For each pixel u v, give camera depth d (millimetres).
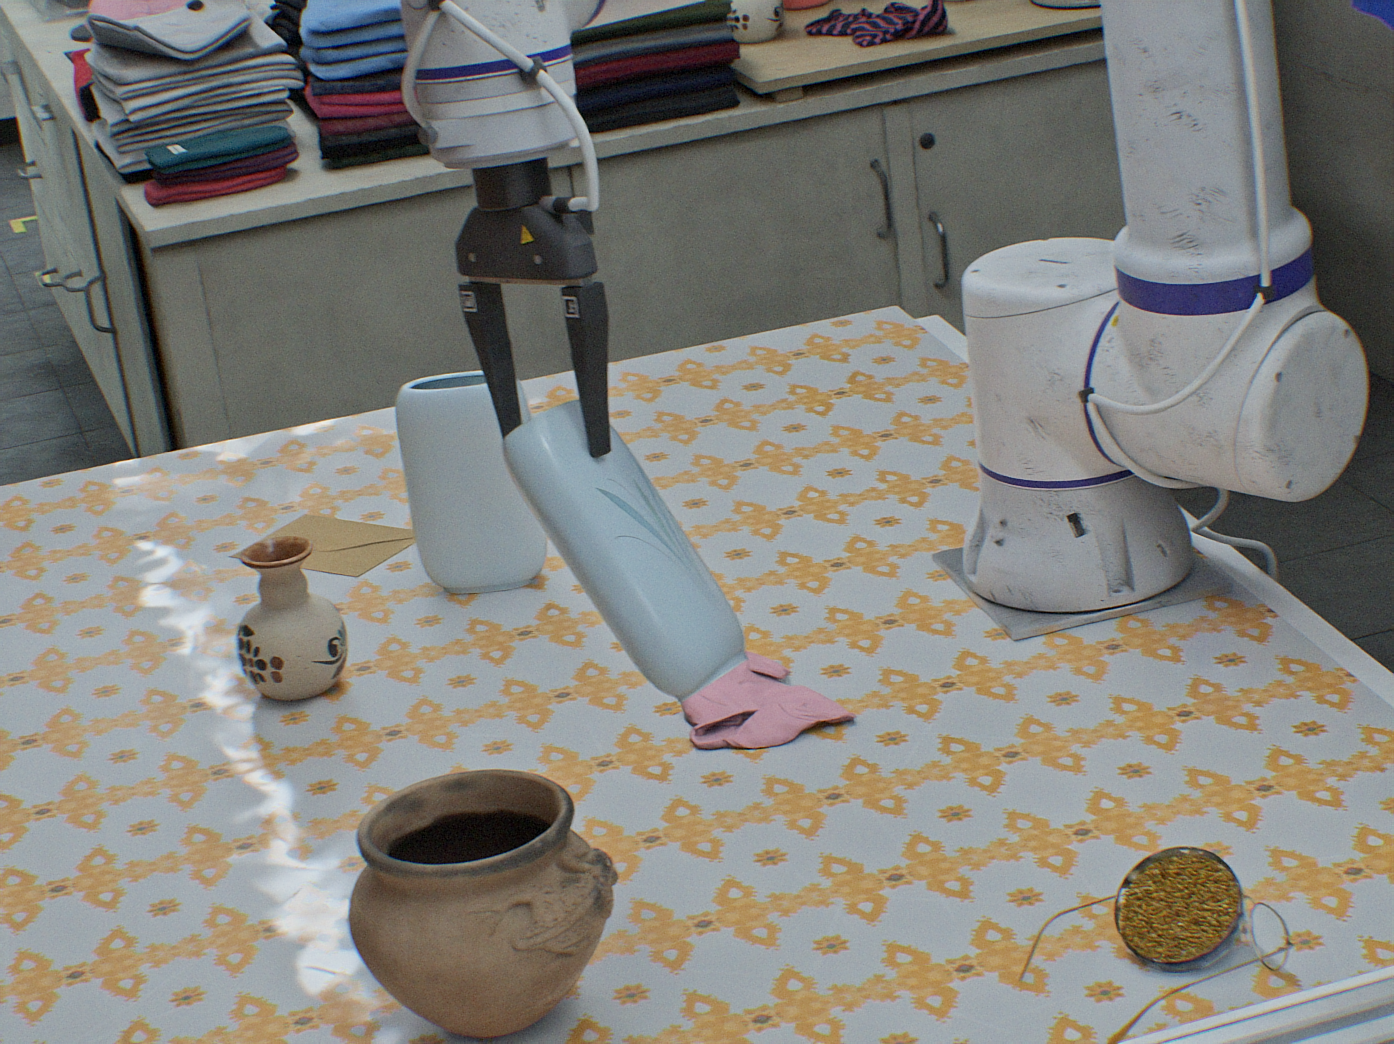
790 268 4802
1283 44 5505
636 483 2020
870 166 4789
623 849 2410
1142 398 2563
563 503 1971
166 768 2643
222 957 2325
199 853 2489
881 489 3043
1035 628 2681
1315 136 5467
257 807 2553
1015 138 4850
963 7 4964
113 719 2750
